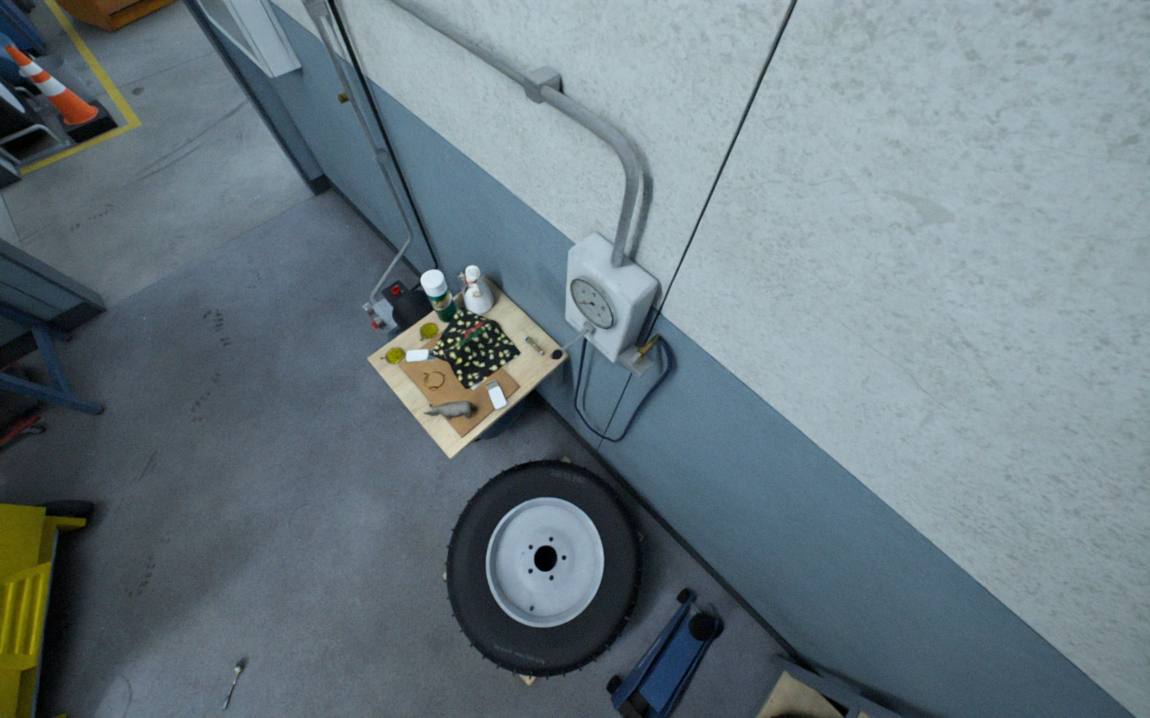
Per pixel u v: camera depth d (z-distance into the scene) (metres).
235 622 1.422
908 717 1.017
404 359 1.121
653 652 1.386
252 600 1.457
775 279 0.464
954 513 0.479
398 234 1.868
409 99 0.866
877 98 0.286
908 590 0.655
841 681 1.246
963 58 0.240
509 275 1.115
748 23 0.316
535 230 0.830
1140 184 0.218
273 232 2.254
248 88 1.807
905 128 0.285
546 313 1.091
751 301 0.514
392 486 1.676
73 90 2.597
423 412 1.019
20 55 2.177
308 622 1.439
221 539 1.541
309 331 1.981
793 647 1.405
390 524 1.609
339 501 1.636
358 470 1.696
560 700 1.382
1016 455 0.375
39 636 1.202
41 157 2.445
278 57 1.242
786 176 0.376
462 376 1.096
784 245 0.426
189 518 1.567
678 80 0.393
